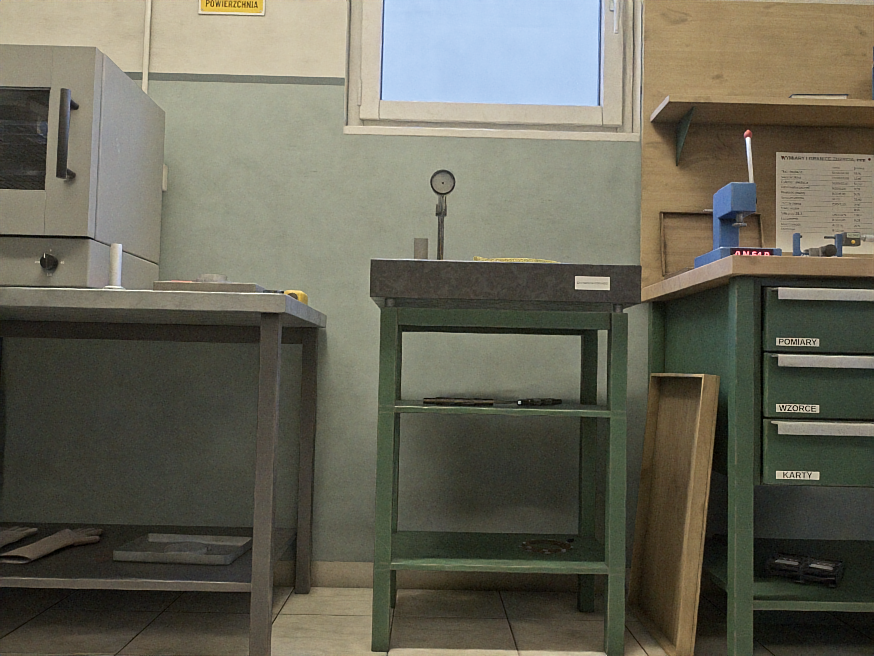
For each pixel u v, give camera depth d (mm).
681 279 1913
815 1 2360
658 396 2149
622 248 2316
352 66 2413
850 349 1604
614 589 1765
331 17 2341
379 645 1753
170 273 2298
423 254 1898
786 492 2286
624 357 1791
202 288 1718
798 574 1739
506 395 2291
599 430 2289
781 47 2315
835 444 1594
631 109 2416
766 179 2295
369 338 2295
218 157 2316
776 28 2318
